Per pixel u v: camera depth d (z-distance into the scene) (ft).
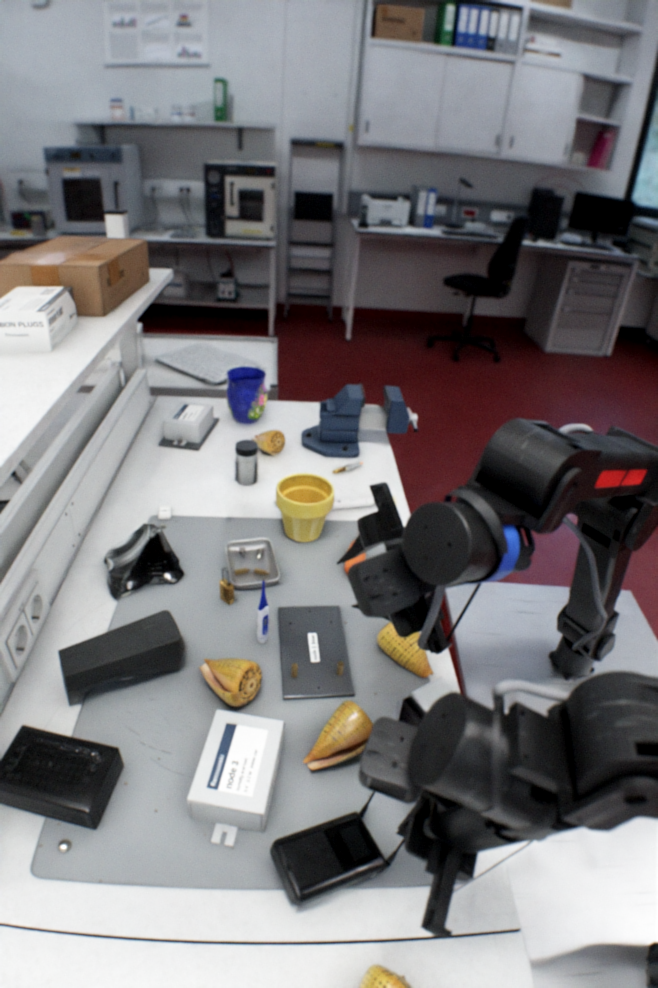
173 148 14.547
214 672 2.329
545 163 14.093
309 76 13.735
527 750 1.026
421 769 1.095
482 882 1.752
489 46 12.599
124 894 1.646
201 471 3.815
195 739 2.146
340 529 3.354
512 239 12.943
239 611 2.741
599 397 13.196
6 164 14.449
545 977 1.648
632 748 0.898
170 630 2.337
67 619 2.621
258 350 6.377
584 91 13.937
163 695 2.306
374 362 14.115
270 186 13.473
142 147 14.484
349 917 1.645
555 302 15.151
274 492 3.656
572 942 1.746
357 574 1.439
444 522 1.315
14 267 2.853
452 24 12.296
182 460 3.920
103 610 2.689
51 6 12.398
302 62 13.544
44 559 2.613
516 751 1.025
